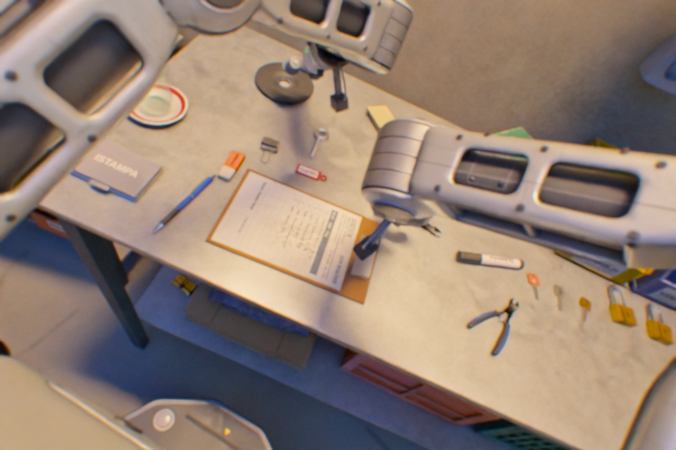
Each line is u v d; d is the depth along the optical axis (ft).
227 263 1.842
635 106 2.420
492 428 3.554
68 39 0.714
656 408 0.632
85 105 0.835
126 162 1.924
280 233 1.990
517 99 2.636
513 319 2.116
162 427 3.045
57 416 0.642
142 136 2.098
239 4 0.893
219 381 4.098
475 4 2.286
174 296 3.728
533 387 1.929
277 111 2.482
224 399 4.021
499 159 0.979
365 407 3.660
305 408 4.185
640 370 2.166
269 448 3.173
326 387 3.662
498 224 1.072
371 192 1.132
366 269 1.970
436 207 1.069
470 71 2.598
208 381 4.070
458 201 0.967
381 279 2.025
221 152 2.185
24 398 0.640
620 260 0.886
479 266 2.250
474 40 2.440
